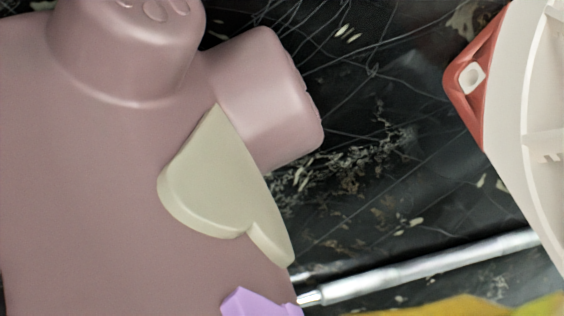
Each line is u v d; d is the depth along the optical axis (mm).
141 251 236
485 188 380
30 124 251
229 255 246
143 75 257
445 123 354
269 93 284
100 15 253
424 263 385
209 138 263
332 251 371
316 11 309
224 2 296
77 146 249
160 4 260
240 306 231
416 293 401
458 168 369
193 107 271
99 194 243
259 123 283
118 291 229
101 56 255
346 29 317
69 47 258
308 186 348
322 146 340
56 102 255
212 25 299
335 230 365
